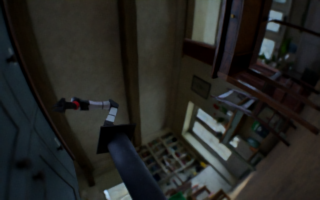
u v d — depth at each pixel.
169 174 3.331
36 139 0.391
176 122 4.277
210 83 2.669
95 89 2.629
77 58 2.150
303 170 0.334
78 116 2.717
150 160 3.687
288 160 0.601
